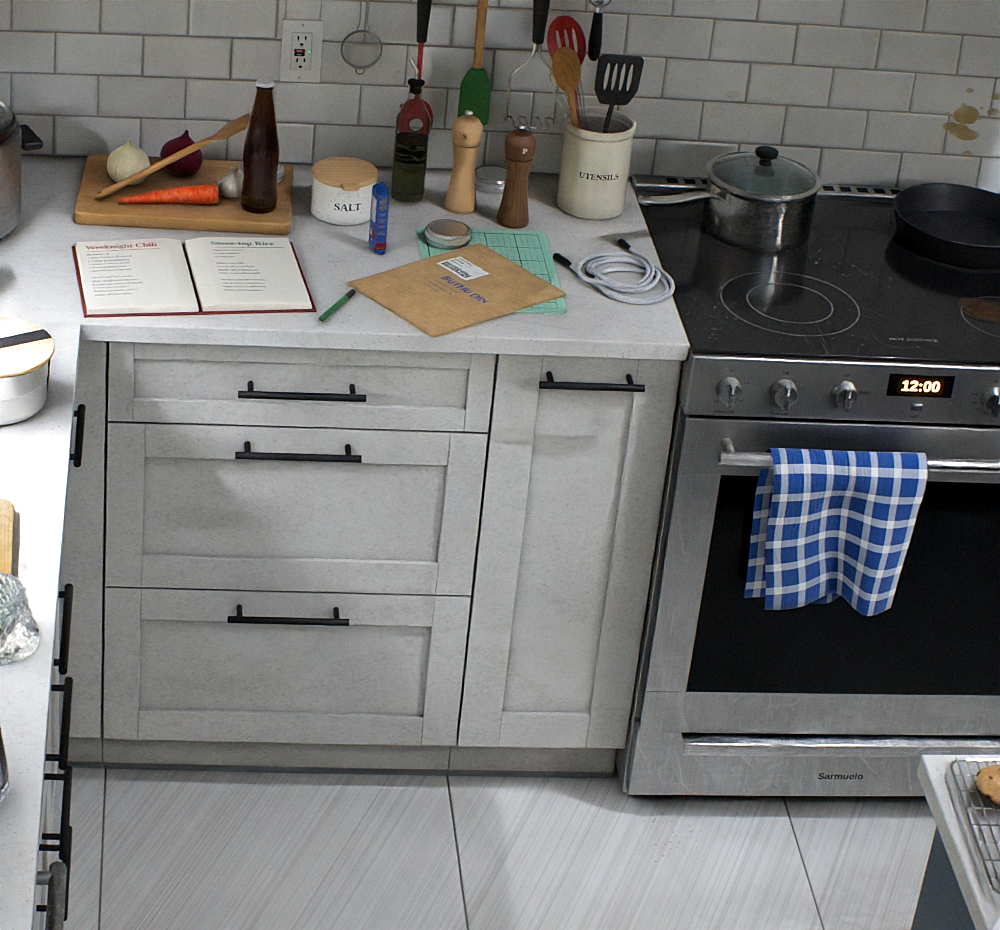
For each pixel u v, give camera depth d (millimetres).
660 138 4448
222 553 4136
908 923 4177
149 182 4282
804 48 4370
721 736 4294
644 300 4047
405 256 4144
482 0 4233
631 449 4066
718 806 4430
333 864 4230
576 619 4238
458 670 4269
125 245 4081
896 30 4362
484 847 4294
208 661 4243
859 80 4406
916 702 4282
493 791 4430
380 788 4418
